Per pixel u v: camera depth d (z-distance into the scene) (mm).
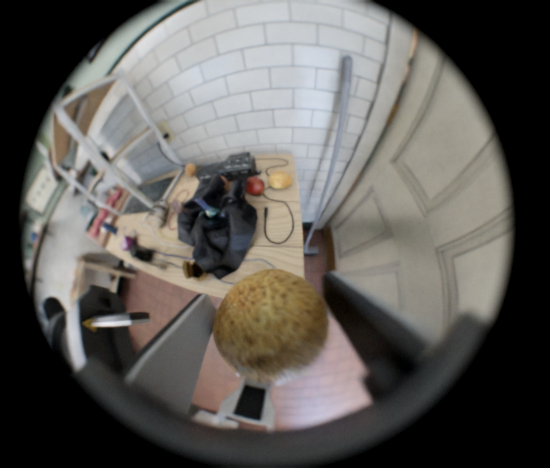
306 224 1141
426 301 125
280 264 259
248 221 290
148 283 1078
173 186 445
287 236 288
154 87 154
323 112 296
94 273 608
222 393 461
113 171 166
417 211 207
